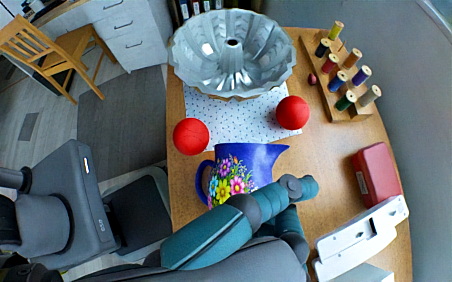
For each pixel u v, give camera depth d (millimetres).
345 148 314
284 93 357
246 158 212
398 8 280
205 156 313
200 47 372
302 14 802
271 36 332
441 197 235
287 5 931
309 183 82
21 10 754
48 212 220
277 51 335
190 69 350
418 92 298
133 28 906
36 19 607
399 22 296
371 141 318
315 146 317
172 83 369
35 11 632
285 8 968
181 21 1383
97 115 1181
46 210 218
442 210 226
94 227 280
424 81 272
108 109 1196
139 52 1108
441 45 195
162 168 870
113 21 813
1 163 1031
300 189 77
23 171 284
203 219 54
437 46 207
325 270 215
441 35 186
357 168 285
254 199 67
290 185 77
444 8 172
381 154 262
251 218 59
